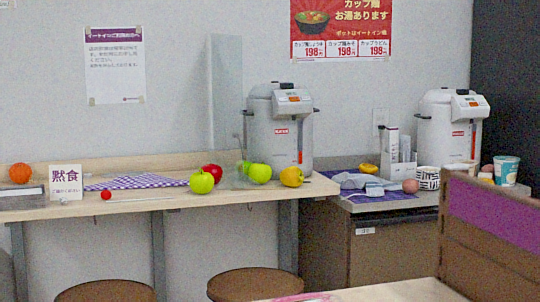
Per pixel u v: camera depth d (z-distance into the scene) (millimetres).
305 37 2789
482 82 2934
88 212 2227
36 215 2181
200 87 2709
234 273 2438
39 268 2670
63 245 2679
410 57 2941
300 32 2779
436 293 962
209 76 2710
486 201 890
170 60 2654
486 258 905
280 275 2417
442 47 2975
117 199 2308
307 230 2844
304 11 2766
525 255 829
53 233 2659
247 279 2386
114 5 2554
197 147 2754
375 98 2933
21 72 2508
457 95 2707
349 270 2507
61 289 2712
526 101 2677
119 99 2628
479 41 2930
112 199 2308
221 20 2679
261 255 2929
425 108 2786
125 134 2662
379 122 2954
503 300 876
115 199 2308
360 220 2452
